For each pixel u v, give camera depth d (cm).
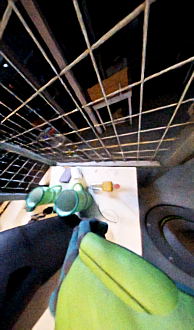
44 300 12.0
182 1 249.8
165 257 59.6
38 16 69.8
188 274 52.4
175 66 8.2
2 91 336.2
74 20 209.3
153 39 301.7
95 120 167.4
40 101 248.6
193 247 42.8
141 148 131.8
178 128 126.6
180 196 79.0
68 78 107.6
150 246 67.9
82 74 428.3
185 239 50.0
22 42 174.2
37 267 10.0
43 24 73.0
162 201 82.1
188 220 62.6
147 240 70.6
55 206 23.0
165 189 87.0
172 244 56.8
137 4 262.5
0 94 351.5
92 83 444.5
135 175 28.9
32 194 31.7
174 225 61.6
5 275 8.4
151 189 92.1
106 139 185.9
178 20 276.9
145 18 6.1
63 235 15.8
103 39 7.3
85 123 300.4
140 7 5.8
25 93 596.5
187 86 9.3
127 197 25.7
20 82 363.9
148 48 307.8
